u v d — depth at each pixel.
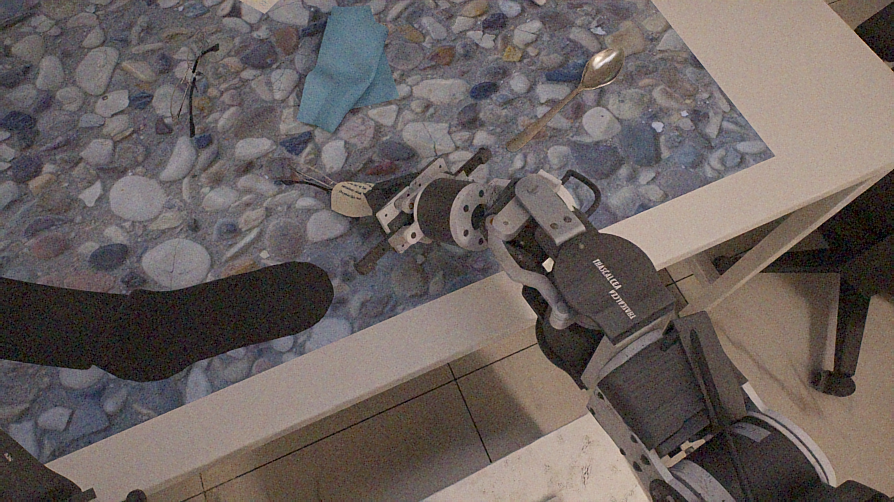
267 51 0.736
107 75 0.724
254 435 0.542
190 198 0.649
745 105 0.688
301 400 0.555
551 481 0.803
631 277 0.357
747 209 0.631
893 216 0.897
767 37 0.730
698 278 1.221
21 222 0.640
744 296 1.404
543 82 0.707
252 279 0.604
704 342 0.335
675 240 0.617
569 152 0.665
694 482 0.310
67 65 0.731
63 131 0.690
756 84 0.700
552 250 0.370
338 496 1.235
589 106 0.691
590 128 0.678
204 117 0.695
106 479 0.529
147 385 0.563
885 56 0.876
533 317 0.585
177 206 0.645
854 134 0.668
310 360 0.571
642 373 0.333
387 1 0.768
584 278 0.356
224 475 1.257
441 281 0.602
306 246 0.621
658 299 0.348
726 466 0.313
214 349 0.574
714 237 0.618
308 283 0.601
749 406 0.344
